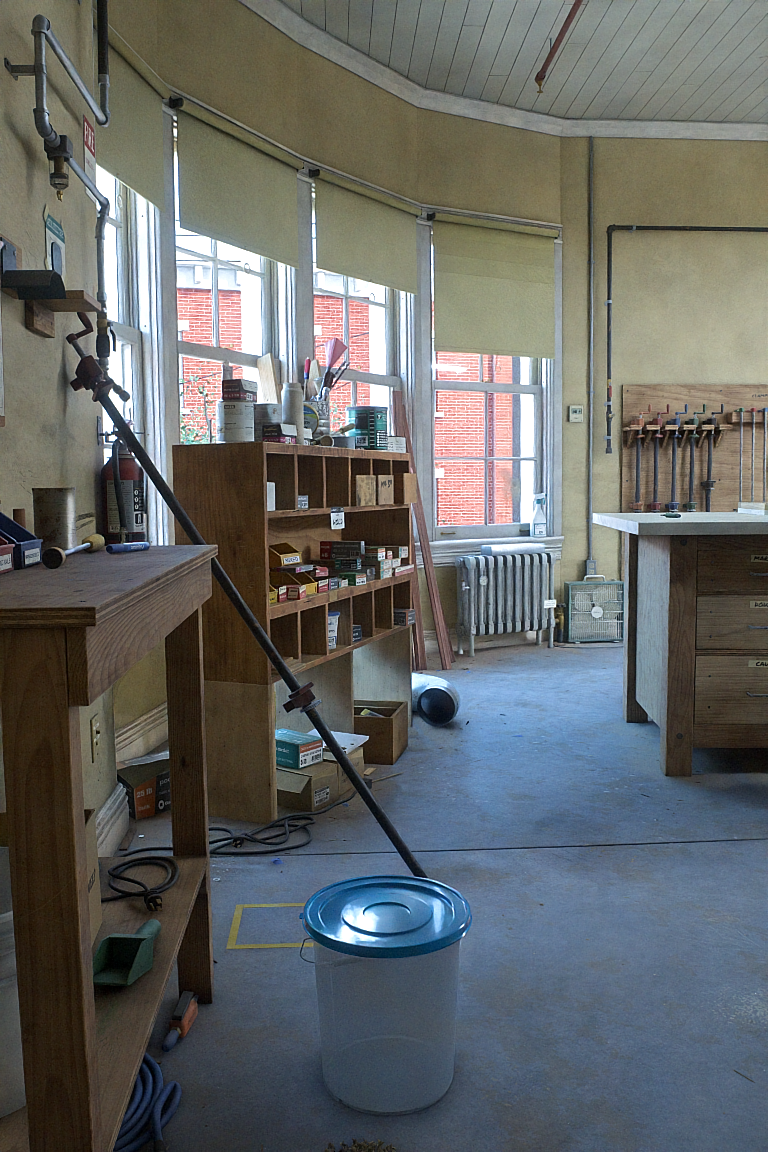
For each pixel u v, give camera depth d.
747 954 1.962
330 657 3.135
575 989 1.841
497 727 3.867
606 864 2.453
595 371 5.906
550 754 3.469
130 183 3.321
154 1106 1.459
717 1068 1.574
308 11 4.352
